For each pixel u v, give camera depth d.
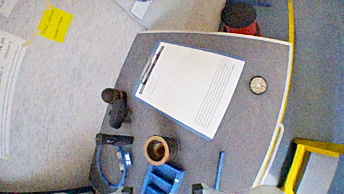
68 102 0.453
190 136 0.360
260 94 0.298
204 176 0.313
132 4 0.544
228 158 0.298
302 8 0.986
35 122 0.351
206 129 0.341
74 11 0.378
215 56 0.377
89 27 0.446
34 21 0.278
